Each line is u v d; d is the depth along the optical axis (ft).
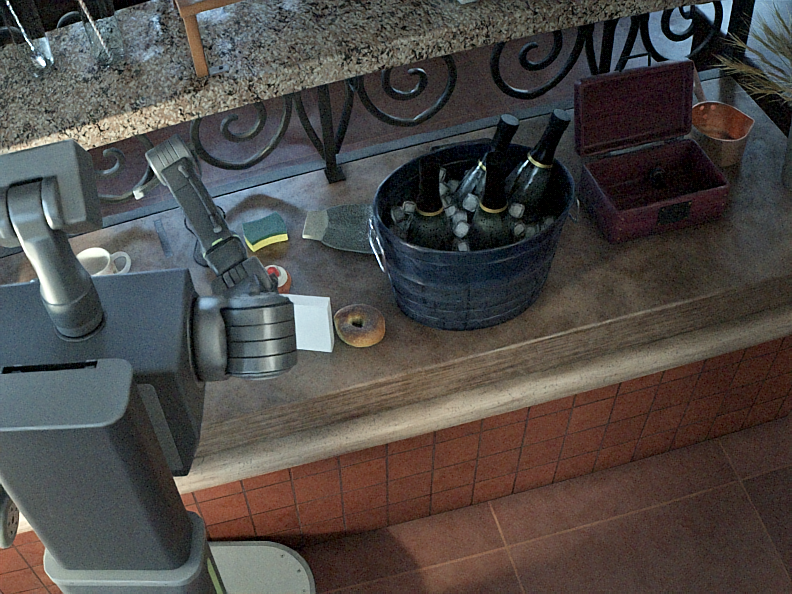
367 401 5.416
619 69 5.125
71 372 3.170
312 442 5.556
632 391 5.809
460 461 6.237
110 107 4.691
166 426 3.626
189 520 3.938
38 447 3.180
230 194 6.548
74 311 3.402
